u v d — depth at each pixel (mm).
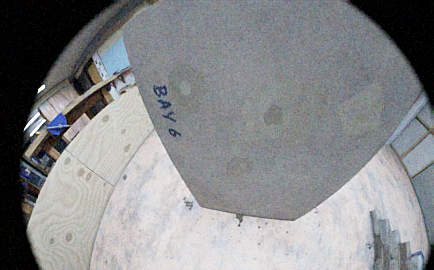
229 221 634
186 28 69
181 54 105
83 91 1220
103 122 524
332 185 284
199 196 537
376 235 412
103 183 632
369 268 321
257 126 201
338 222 567
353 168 208
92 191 521
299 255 503
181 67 124
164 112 201
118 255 474
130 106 743
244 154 268
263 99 156
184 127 230
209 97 169
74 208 343
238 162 293
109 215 627
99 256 429
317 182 291
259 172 311
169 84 149
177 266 494
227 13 52
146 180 798
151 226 611
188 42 89
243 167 305
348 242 480
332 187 292
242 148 254
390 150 1035
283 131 196
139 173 839
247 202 487
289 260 496
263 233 590
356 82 75
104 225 576
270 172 301
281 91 138
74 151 330
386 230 330
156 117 212
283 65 105
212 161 310
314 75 100
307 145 206
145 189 755
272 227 604
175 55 105
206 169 346
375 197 608
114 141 689
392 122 75
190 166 349
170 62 115
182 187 757
